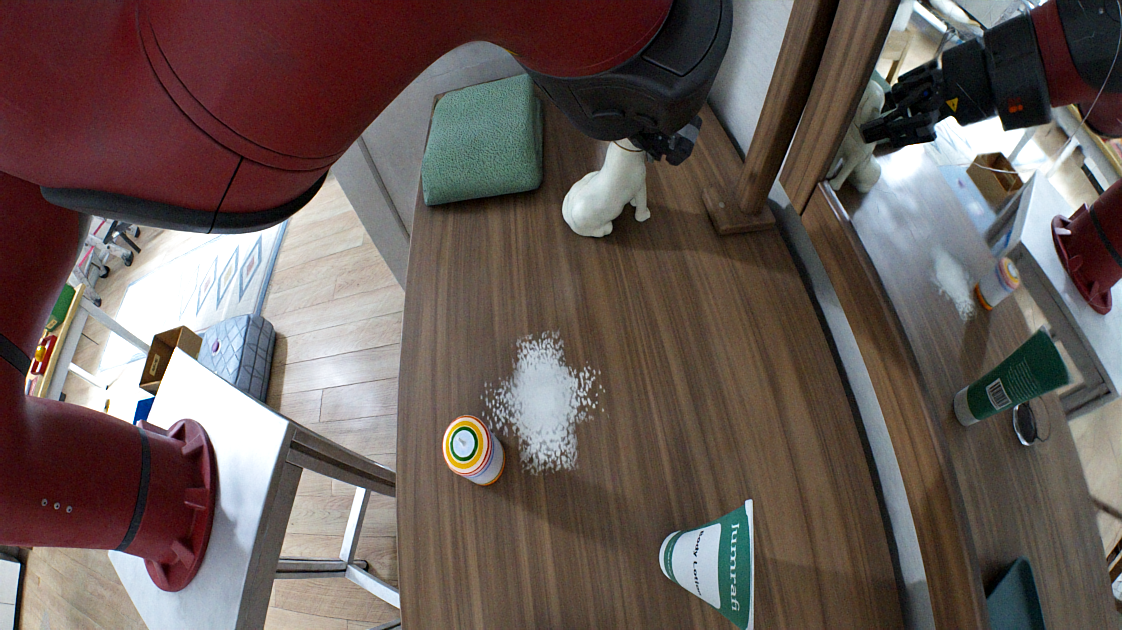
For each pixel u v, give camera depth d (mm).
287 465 330
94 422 168
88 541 133
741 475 277
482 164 412
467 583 252
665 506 272
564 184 438
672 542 228
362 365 1297
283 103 59
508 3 72
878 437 268
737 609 134
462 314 364
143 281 1710
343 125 78
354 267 1523
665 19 114
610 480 286
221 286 1563
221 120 53
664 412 308
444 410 320
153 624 201
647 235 396
